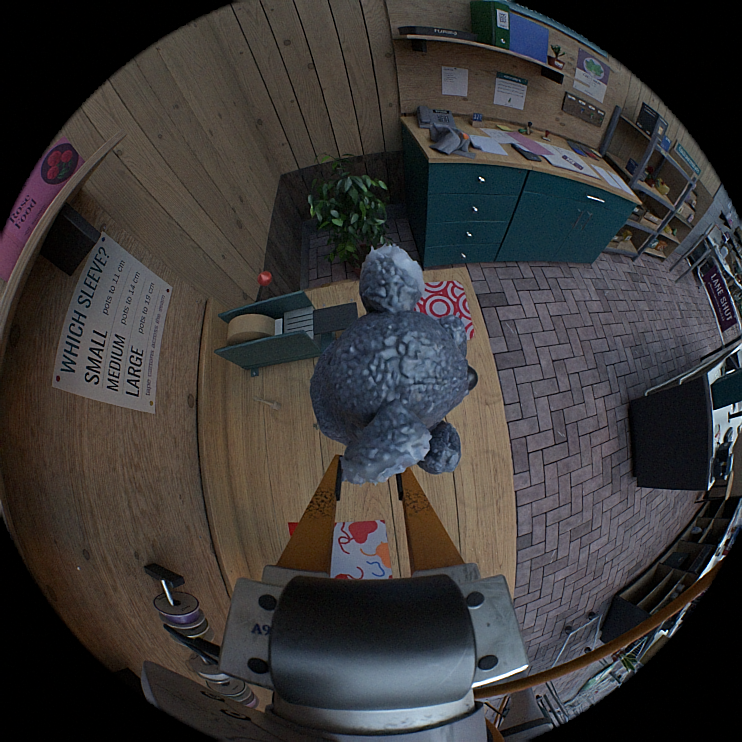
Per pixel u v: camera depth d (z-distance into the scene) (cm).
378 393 13.9
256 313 55.9
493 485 51.7
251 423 61.7
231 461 59.8
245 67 41.0
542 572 108.7
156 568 24.1
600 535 106.4
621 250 141.5
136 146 21.5
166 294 45.0
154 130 24.1
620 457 118.5
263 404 62.7
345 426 23.0
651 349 130.8
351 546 51.7
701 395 48.0
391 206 169.4
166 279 44.6
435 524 11.1
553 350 144.4
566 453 127.8
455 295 63.2
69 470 15.3
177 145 36.4
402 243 175.8
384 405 14.1
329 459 57.5
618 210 83.9
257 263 98.8
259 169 95.4
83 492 16.9
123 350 32.3
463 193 99.9
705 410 43.8
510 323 152.2
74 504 13.9
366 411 14.8
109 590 11.5
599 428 127.4
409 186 135.8
